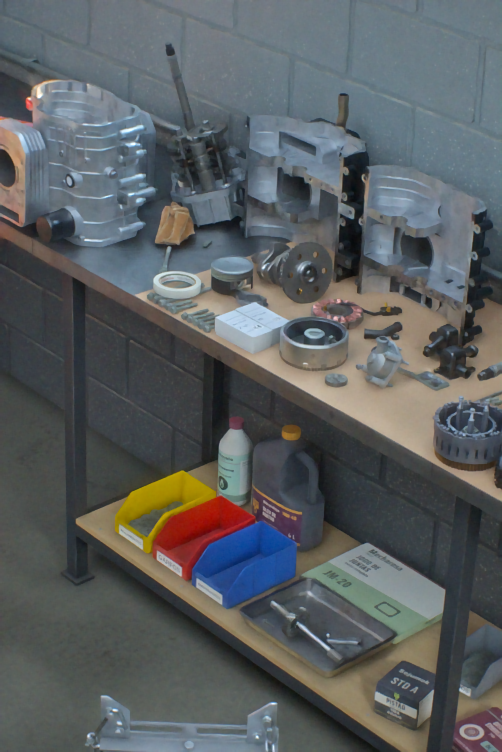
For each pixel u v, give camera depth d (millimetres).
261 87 4484
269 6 4371
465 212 3865
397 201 4001
